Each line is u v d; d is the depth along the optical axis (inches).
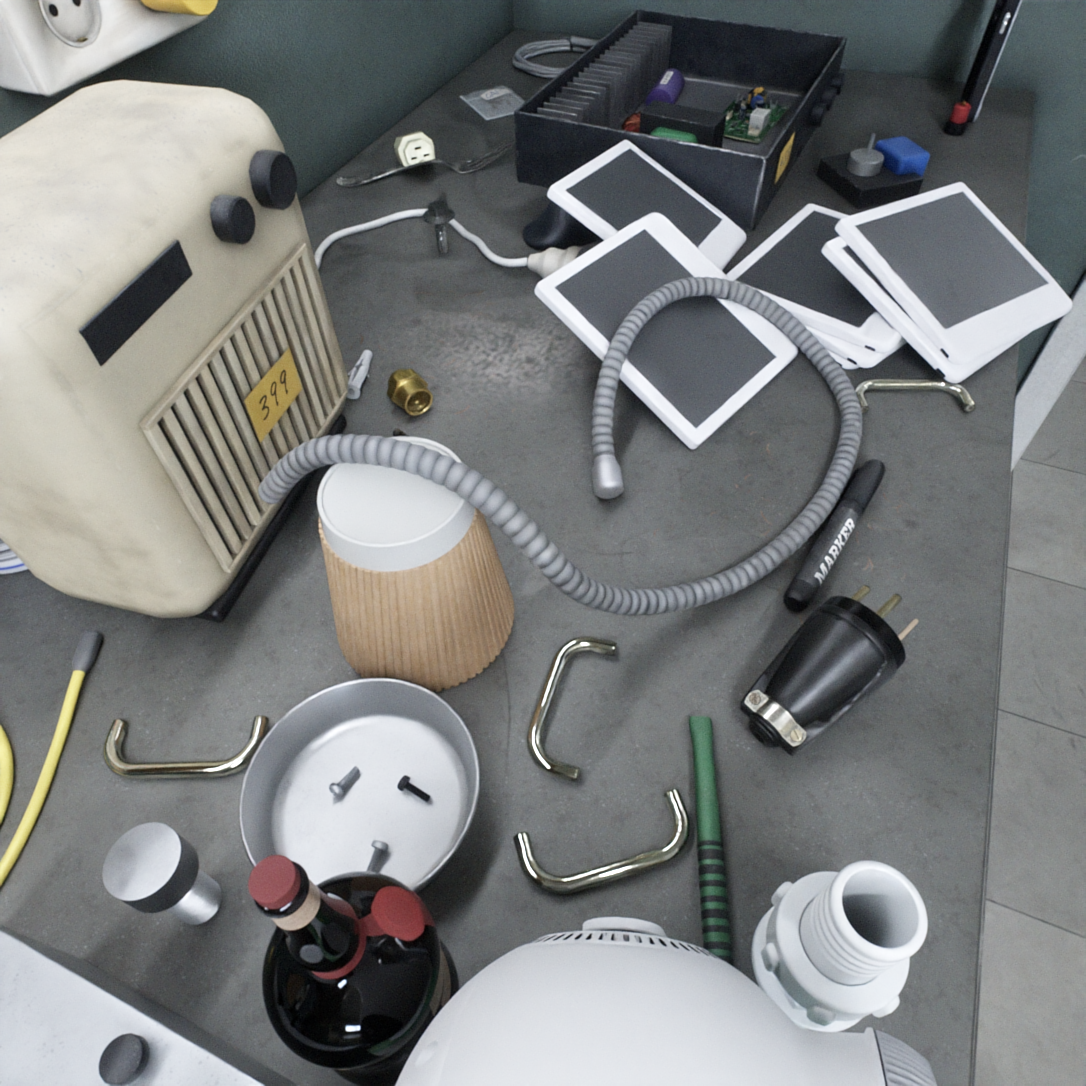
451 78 38.59
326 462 14.66
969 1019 12.56
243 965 13.37
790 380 22.86
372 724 16.13
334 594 15.61
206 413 14.94
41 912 14.01
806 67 34.61
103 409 12.71
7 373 11.44
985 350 22.16
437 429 21.92
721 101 35.44
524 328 24.85
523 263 26.24
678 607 16.76
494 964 9.20
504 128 34.47
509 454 21.20
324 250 28.01
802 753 15.52
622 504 19.92
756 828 14.61
